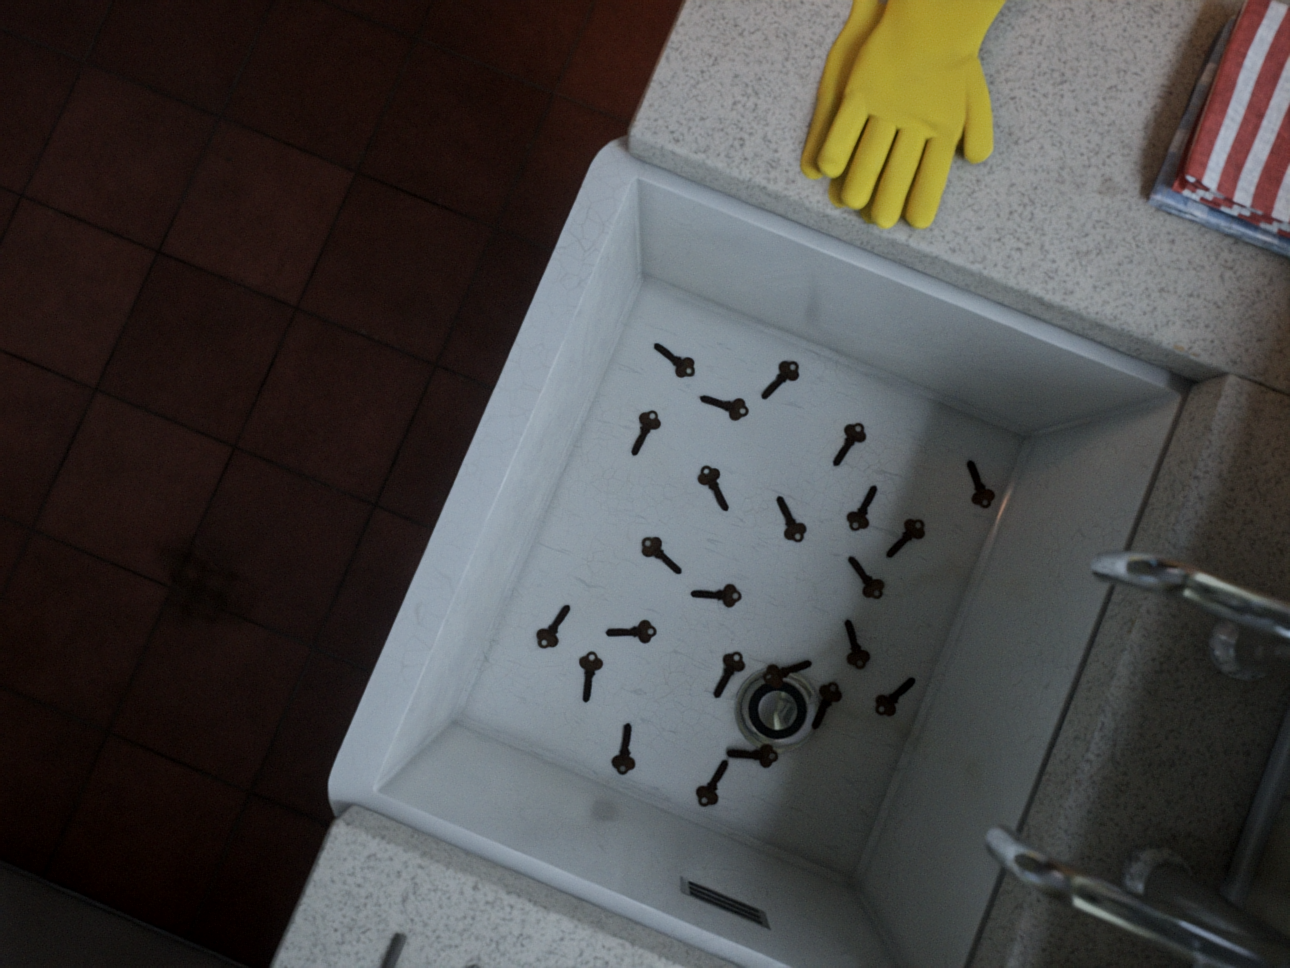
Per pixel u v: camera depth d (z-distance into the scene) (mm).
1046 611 644
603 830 666
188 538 1441
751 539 794
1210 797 530
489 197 1473
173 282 1466
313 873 529
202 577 1437
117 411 1454
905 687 783
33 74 1488
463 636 672
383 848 530
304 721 1423
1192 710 533
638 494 796
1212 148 522
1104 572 441
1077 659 578
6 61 1490
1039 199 552
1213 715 533
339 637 1431
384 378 1456
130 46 1490
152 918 1405
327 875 529
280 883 1408
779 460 798
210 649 1430
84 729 1423
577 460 798
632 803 756
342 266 1467
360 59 1488
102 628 1433
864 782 781
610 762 782
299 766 1419
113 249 1470
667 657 788
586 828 656
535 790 692
